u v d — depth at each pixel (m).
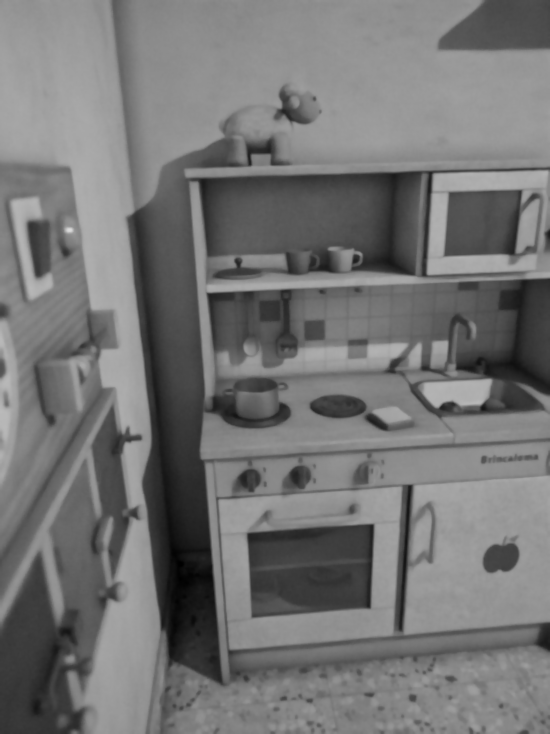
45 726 0.422
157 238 1.168
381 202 1.157
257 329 1.228
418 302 1.238
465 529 1.058
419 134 1.142
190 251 1.183
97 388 0.703
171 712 1.088
